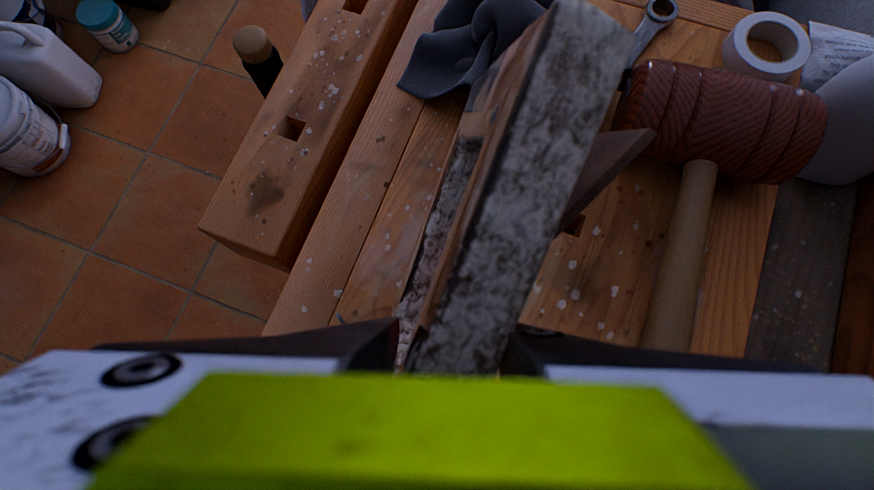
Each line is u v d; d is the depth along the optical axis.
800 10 0.814
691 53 0.414
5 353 1.230
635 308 0.355
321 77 0.420
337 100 0.413
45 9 1.534
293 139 0.437
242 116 1.400
